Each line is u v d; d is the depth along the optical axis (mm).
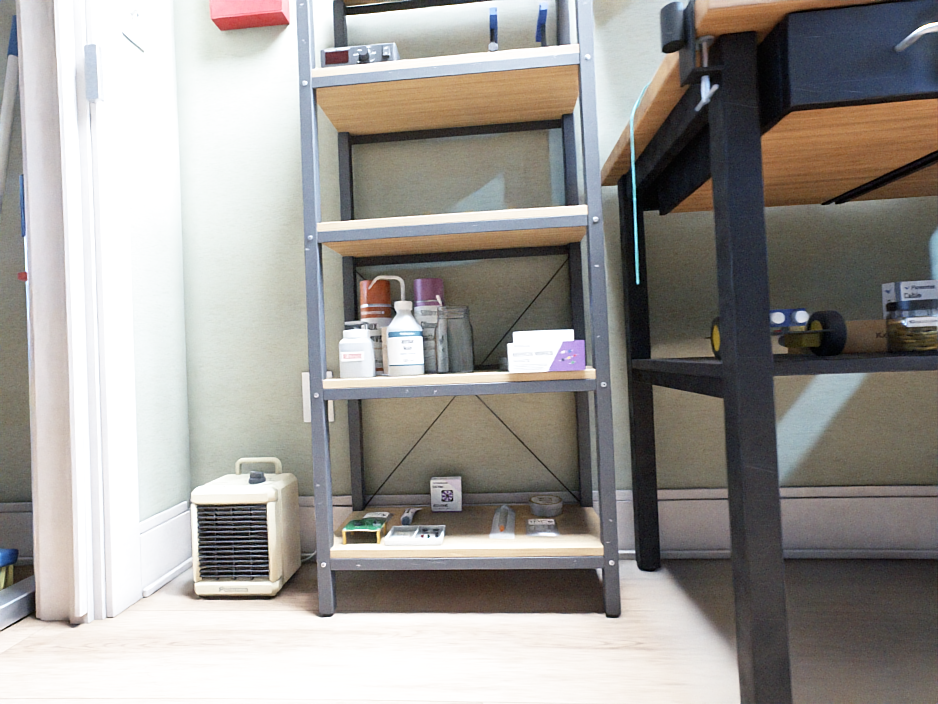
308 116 864
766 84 562
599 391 818
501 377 833
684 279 1055
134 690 685
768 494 542
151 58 1074
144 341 1013
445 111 1009
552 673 680
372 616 851
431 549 841
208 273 1144
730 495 576
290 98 1132
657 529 972
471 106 993
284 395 1126
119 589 901
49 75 900
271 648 768
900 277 1019
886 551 992
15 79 1146
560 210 828
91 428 887
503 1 1093
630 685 650
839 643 725
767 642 541
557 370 821
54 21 888
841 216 1029
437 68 846
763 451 543
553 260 1078
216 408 1139
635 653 717
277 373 1128
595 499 1057
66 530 889
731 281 550
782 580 540
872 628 760
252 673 709
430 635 786
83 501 870
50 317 896
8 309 1186
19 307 1183
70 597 874
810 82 516
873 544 1004
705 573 959
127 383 941
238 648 772
